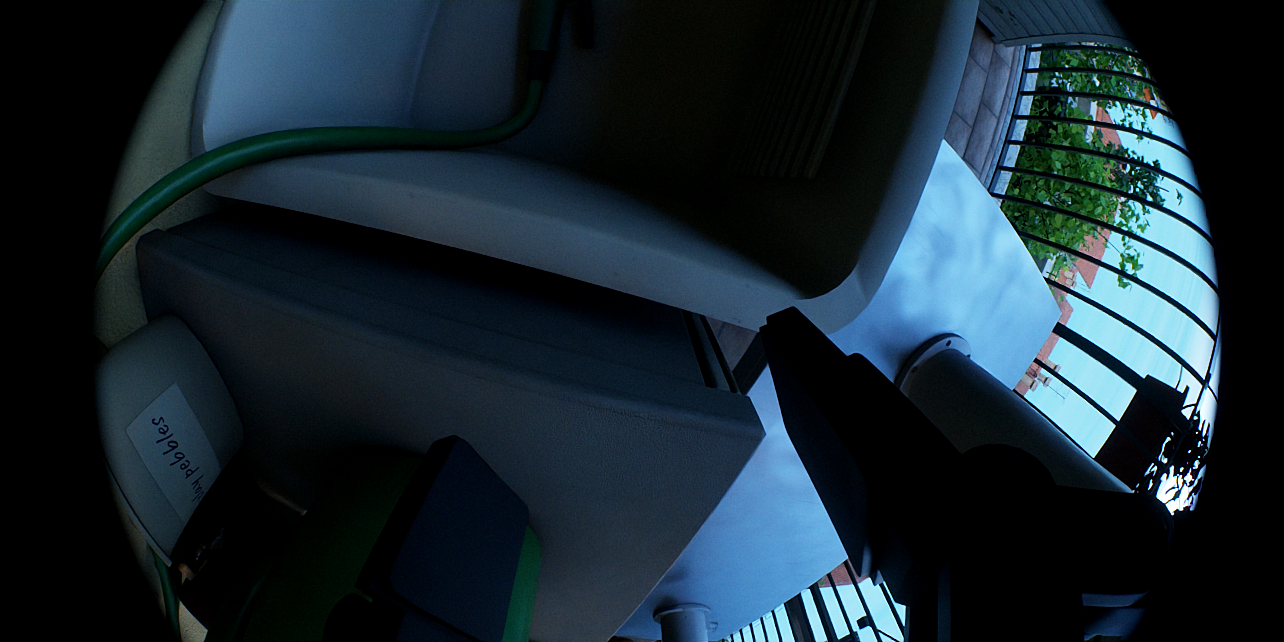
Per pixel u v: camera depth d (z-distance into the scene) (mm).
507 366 119
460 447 68
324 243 155
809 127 183
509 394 118
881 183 149
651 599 574
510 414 123
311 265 131
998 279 300
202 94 72
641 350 170
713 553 495
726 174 370
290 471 140
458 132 254
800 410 50
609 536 162
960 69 113
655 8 280
